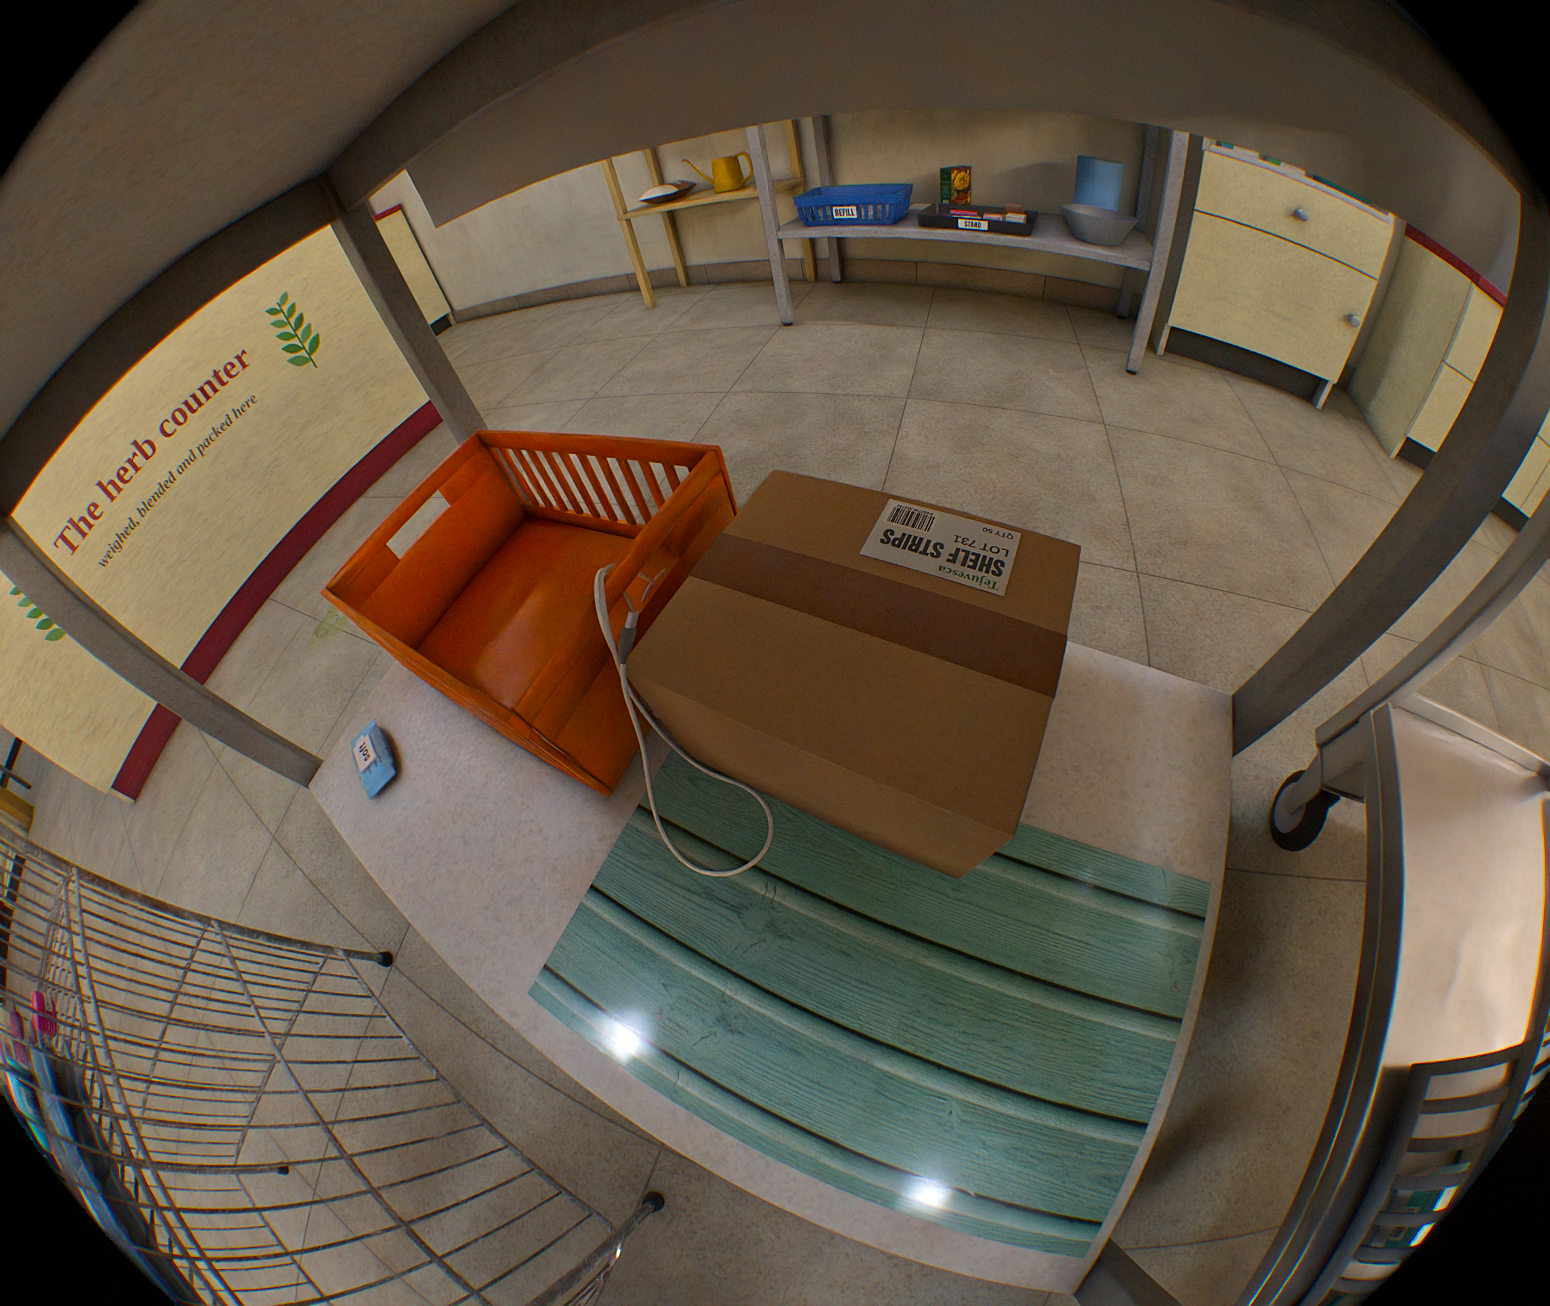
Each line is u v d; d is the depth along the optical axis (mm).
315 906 568
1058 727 405
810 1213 221
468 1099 403
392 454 1408
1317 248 573
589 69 237
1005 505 804
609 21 159
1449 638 189
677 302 1756
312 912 562
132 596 731
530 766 474
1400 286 535
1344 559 601
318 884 590
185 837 676
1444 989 120
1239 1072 285
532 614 580
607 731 405
